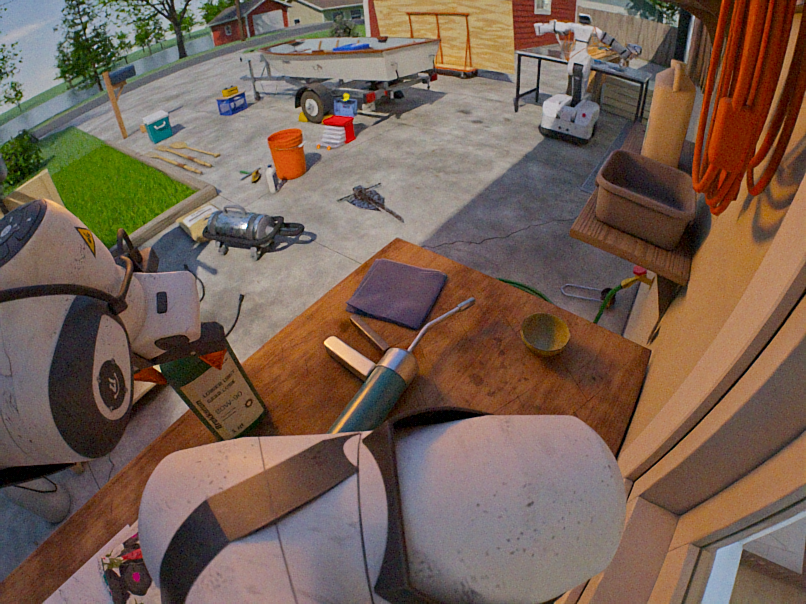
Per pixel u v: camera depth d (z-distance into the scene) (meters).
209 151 3.931
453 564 0.119
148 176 3.510
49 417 0.146
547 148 3.397
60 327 0.169
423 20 5.335
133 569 0.331
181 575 0.102
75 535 0.387
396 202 2.706
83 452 0.164
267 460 0.152
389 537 0.123
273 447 0.163
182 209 2.793
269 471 0.144
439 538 0.123
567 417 0.178
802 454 0.141
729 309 0.285
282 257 2.314
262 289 2.109
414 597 0.105
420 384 0.624
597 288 1.984
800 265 0.141
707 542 0.207
